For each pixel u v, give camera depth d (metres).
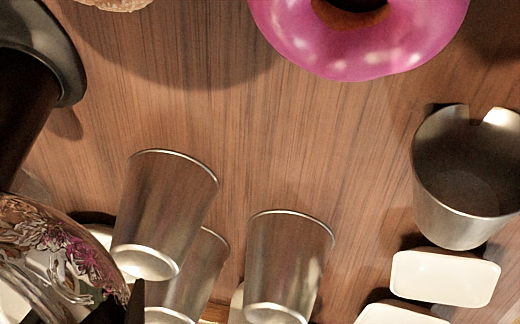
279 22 0.310
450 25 0.298
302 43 0.322
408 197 0.469
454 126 0.398
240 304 0.594
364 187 0.469
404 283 0.546
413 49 0.307
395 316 0.616
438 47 0.309
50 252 0.221
